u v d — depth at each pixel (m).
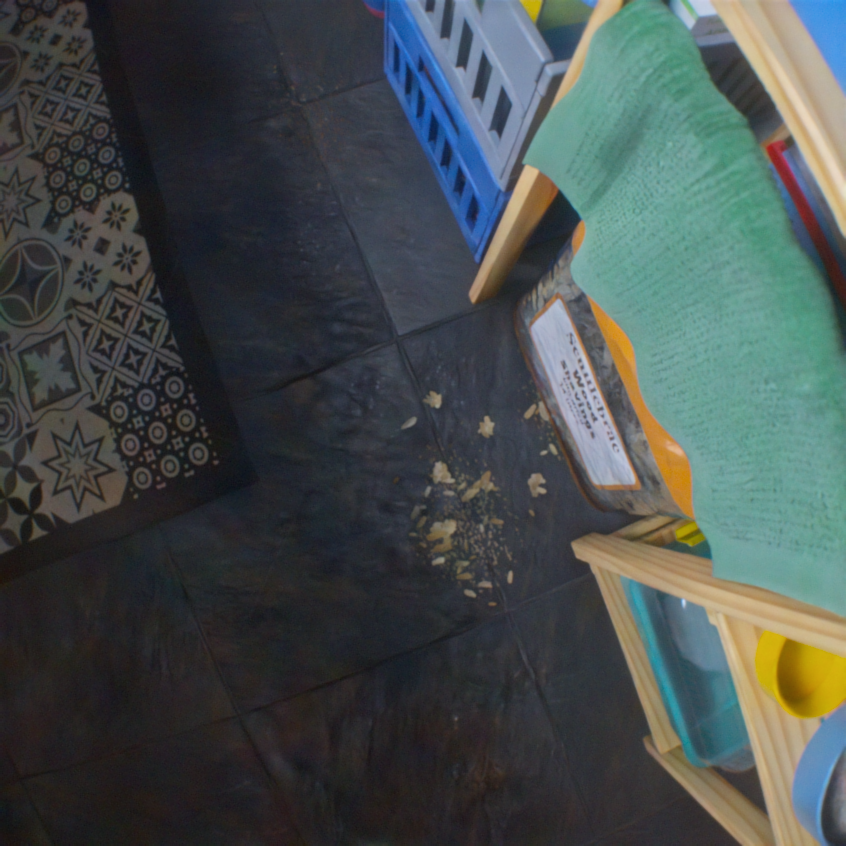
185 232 0.726
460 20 0.450
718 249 0.248
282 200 0.733
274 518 0.706
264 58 0.748
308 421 0.715
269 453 0.711
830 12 0.153
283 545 0.704
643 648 0.651
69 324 0.710
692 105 0.227
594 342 0.568
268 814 0.679
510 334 0.731
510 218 0.490
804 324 0.221
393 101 0.748
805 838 0.376
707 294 0.281
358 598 0.703
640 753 0.700
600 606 0.712
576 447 0.658
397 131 0.745
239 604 0.697
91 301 0.714
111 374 0.708
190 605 0.695
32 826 0.662
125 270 0.718
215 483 0.704
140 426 0.705
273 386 0.717
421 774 0.690
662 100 0.238
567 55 0.548
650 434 0.475
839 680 0.368
